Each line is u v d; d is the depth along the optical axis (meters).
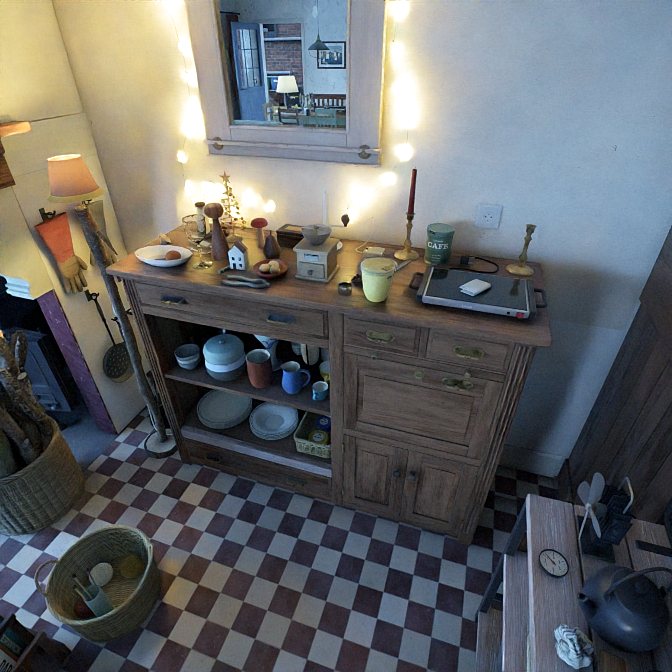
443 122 1.366
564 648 0.780
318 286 1.363
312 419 1.992
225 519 1.870
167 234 1.652
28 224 1.611
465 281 1.315
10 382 1.607
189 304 1.487
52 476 1.775
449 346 1.247
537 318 1.199
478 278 1.332
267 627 1.516
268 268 1.415
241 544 1.776
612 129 1.234
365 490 1.776
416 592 1.613
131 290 1.541
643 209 1.321
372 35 1.265
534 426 1.924
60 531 1.818
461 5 1.186
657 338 1.310
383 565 1.701
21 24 1.447
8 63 1.433
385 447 1.584
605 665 0.760
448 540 1.784
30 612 1.549
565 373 1.726
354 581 1.649
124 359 2.197
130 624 1.477
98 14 1.513
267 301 1.374
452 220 1.531
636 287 1.456
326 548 1.760
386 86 1.360
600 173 1.305
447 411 1.395
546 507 1.072
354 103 1.387
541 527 1.027
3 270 1.551
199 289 1.417
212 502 1.940
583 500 0.980
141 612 1.492
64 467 1.842
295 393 1.674
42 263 1.695
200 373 1.786
